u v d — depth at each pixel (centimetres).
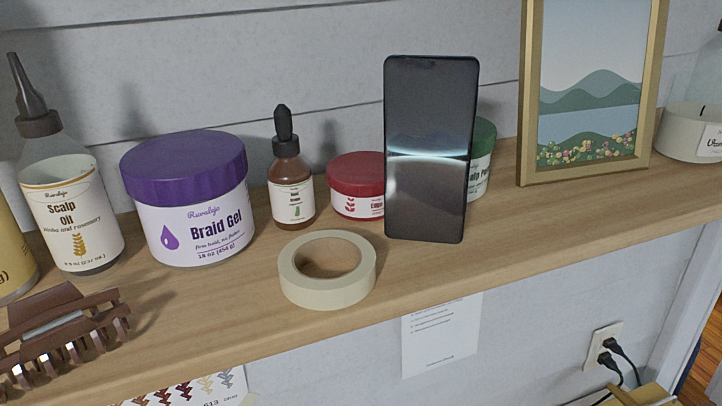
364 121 51.7
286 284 33.5
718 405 195.0
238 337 31.2
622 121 47.6
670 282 92.5
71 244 34.5
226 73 43.7
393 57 32.5
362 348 68.7
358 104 50.7
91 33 38.8
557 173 47.3
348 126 51.2
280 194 39.9
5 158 41.0
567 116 46.1
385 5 46.6
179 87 42.8
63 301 29.7
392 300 33.9
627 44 45.1
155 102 42.5
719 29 54.8
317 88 47.3
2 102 38.5
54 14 36.6
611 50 45.0
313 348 65.4
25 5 35.8
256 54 44.0
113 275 37.3
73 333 27.7
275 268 37.4
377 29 47.2
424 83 32.9
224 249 37.4
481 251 38.5
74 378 28.7
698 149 48.7
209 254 36.9
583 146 47.6
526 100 44.2
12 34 37.0
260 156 49.0
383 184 40.7
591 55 44.7
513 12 51.9
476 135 42.8
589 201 44.8
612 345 90.4
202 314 33.2
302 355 65.2
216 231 36.3
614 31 44.4
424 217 38.5
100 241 35.6
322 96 47.8
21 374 26.5
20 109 31.0
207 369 30.4
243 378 62.4
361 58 47.8
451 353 76.6
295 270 34.1
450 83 32.5
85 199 33.8
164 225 35.1
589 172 48.0
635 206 43.8
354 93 48.9
